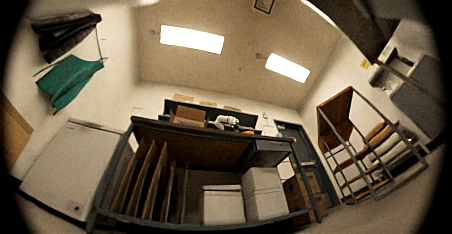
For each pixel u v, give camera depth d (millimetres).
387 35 495
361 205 582
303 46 2300
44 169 434
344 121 1274
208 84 2871
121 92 1882
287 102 3376
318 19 1872
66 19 495
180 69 2560
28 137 375
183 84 2814
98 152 755
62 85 643
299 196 1147
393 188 378
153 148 923
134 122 961
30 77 368
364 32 547
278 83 2946
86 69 928
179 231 981
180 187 1332
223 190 973
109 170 622
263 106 3177
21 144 309
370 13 253
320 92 2748
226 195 932
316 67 2638
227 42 2260
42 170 420
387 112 1176
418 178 242
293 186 1279
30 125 402
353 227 285
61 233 189
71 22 564
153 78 2620
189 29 2030
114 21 1212
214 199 878
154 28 1916
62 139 652
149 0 345
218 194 917
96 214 422
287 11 1838
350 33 574
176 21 1899
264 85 2972
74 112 899
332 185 1852
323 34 2074
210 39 2177
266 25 2043
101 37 1069
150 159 877
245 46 2328
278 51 2401
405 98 763
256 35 2179
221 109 2075
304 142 2847
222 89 2988
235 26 2056
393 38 975
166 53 2285
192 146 1253
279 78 2851
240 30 2110
